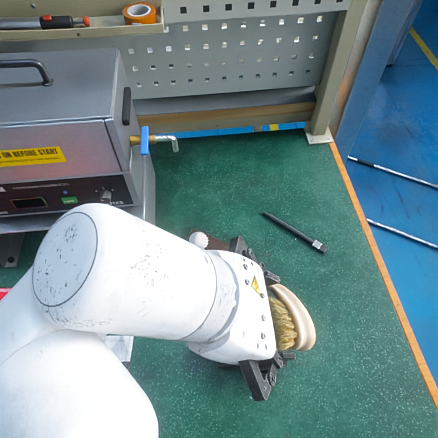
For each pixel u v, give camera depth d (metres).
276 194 0.790
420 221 1.673
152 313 0.214
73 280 0.186
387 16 0.674
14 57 0.537
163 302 0.217
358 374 0.579
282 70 0.790
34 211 0.600
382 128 2.033
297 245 0.715
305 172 0.825
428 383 0.571
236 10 0.623
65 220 0.210
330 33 0.732
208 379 0.577
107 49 0.547
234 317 0.286
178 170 0.835
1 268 0.697
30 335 0.203
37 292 0.201
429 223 1.666
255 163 0.844
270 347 0.346
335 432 0.534
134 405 0.182
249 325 0.317
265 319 0.344
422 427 0.539
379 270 0.683
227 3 0.612
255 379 0.333
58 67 0.522
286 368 0.585
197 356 0.598
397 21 0.684
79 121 0.462
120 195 0.587
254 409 0.553
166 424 0.543
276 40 0.732
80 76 0.509
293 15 0.695
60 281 0.192
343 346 0.603
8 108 0.471
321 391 0.565
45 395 0.175
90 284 0.182
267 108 0.862
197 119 0.868
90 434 0.161
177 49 0.727
